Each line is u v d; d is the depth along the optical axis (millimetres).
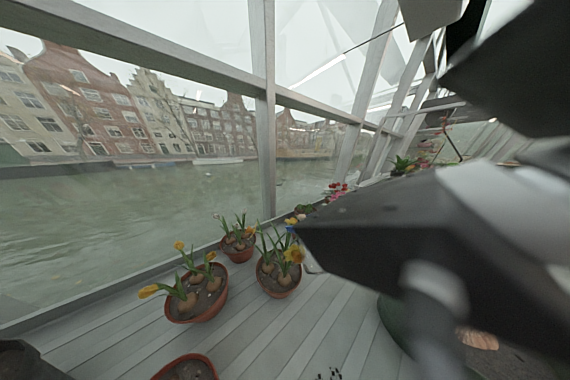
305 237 90
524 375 143
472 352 158
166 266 355
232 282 330
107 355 212
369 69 672
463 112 1348
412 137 1495
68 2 164
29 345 147
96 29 182
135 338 232
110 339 230
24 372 128
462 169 56
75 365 202
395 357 209
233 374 193
